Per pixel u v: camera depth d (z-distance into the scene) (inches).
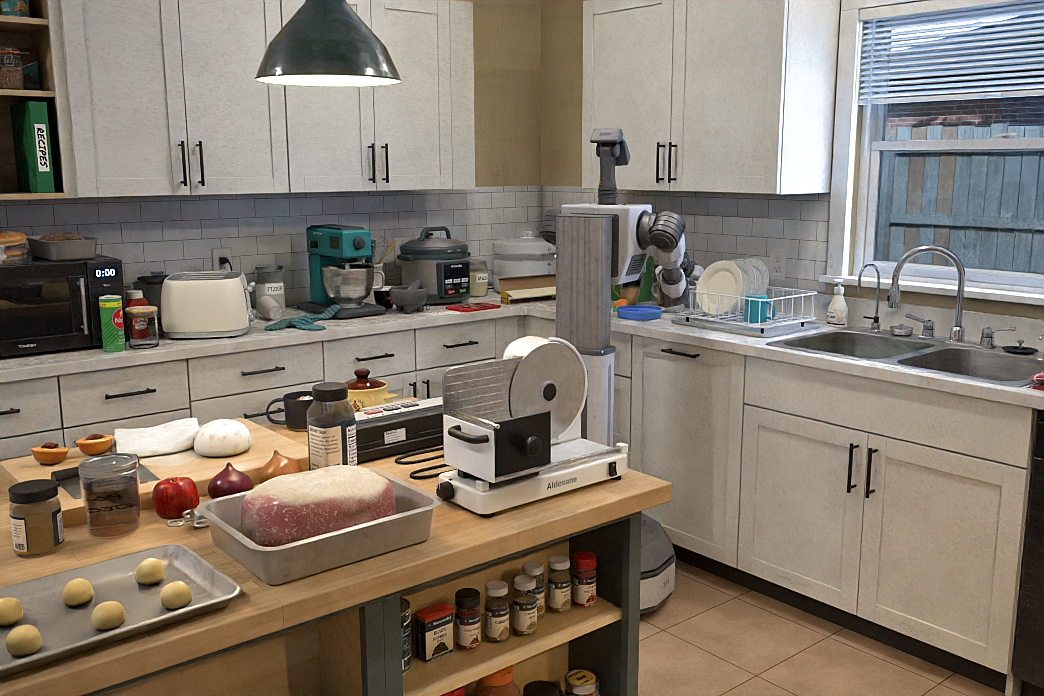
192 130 133.91
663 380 140.26
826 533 121.84
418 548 59.83
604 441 123.79
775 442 126.21
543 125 189.82
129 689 57.15
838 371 116.50
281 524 56.11
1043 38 117.95
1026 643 103.78
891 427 112.76
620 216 122.03
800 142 136.33
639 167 154.28
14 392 113.58
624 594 74.08
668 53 146.45
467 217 181.82
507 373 69.97
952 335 125.85
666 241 122.00
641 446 145.11
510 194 187.65
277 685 63.57
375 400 87.97
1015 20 120.43
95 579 54.94
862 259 142.39
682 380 137.42
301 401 85.11
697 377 135.19
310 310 153.42
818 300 145.63
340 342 140.65
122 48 126.87
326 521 56.99
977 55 124.91
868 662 116.68
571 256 121.52
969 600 108.28
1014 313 124.38
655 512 144.79
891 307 126.15
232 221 152.60
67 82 123.36
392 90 153.59
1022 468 101.99
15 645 46.25
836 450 119.24
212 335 131.00
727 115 139.80
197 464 72.53
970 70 125.49
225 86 136.33
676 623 126.66
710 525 136.66
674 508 141.66
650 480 72.53
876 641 121.79
